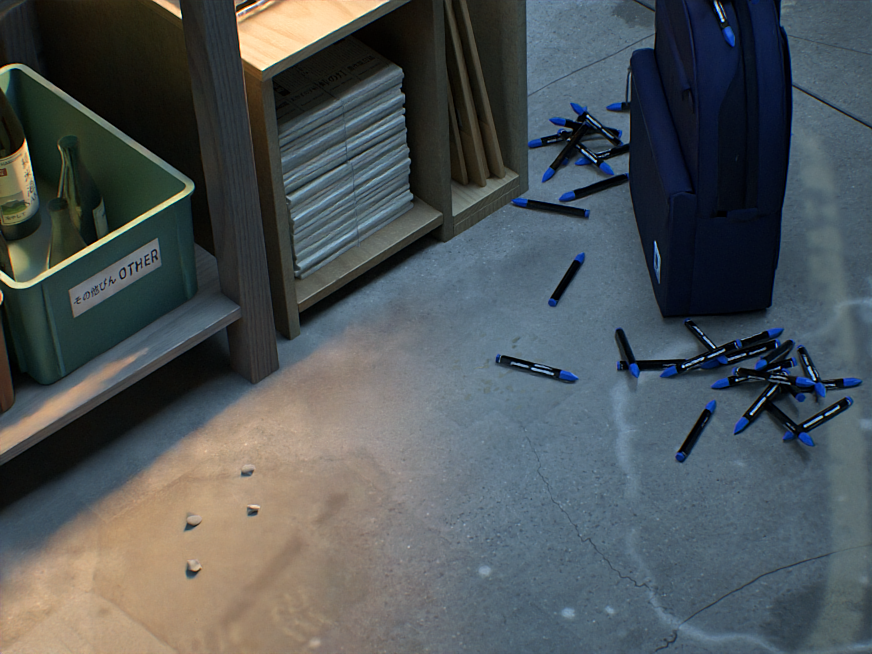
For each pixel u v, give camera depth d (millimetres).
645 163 2812
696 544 2519
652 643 2414
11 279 2452
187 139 2738
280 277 2734
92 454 2665
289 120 2667
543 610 2455
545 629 2435
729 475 2598
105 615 2474
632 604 2457
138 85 2767
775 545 2513
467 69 2830
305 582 2499
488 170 2965
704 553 2509
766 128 2580
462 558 2517
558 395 2710
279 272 2729
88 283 2516
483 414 2690
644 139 2806
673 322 2801
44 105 2750
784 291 2836
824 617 2432
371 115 2744
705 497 2573
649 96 2779
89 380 2571
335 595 2484
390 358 2771
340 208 2794
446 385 2731
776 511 2552
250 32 2555
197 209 2817
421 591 2483
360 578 2501
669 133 2716
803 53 3223
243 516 2579
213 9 2367
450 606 2465
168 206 2539
